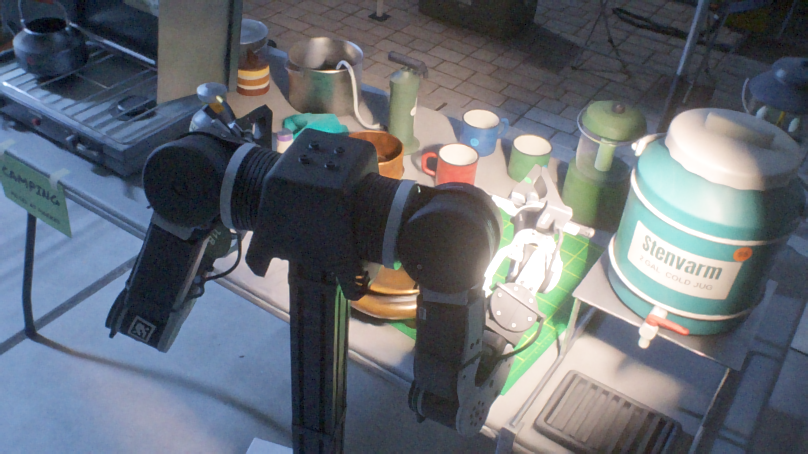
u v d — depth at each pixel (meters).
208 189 0.887
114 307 0.995
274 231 0.879
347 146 0.887
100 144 1.615
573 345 1.357
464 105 3.485
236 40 1.741
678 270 1.112
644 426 1.224
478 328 0.907
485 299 0.917
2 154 1.708
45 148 1.714
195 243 0.947
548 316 1.405
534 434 1.205
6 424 2.026
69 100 1.769
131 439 2.015
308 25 4.020
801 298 1.493
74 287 2.430
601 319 1.412
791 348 2.437
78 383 2.144
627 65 3.907
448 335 0.886
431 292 0.871
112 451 1.984
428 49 3.895
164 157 0.889
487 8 3.971
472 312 0.888
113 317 0.996
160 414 2.082
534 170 1.174
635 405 1.236
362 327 1.357
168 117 1.694
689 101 3.648
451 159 1.715
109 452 1.981
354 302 1.321
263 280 1.433
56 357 2.209
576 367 1.318
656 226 1.107
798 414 2.227
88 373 2.173
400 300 1.309
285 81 2.019
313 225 0.857
